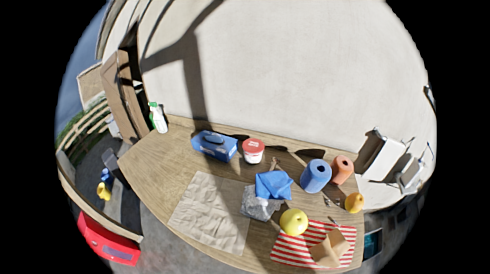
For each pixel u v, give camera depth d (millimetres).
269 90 504
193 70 572
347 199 297
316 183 351
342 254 145
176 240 716
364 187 564
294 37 331
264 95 526
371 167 390
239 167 529
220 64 506
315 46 319
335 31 240
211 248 240
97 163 1182
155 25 421
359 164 500
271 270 176
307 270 149
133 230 547
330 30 248
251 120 632
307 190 394
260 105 563
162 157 558
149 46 544
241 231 297
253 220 330
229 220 329
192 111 761
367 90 302
